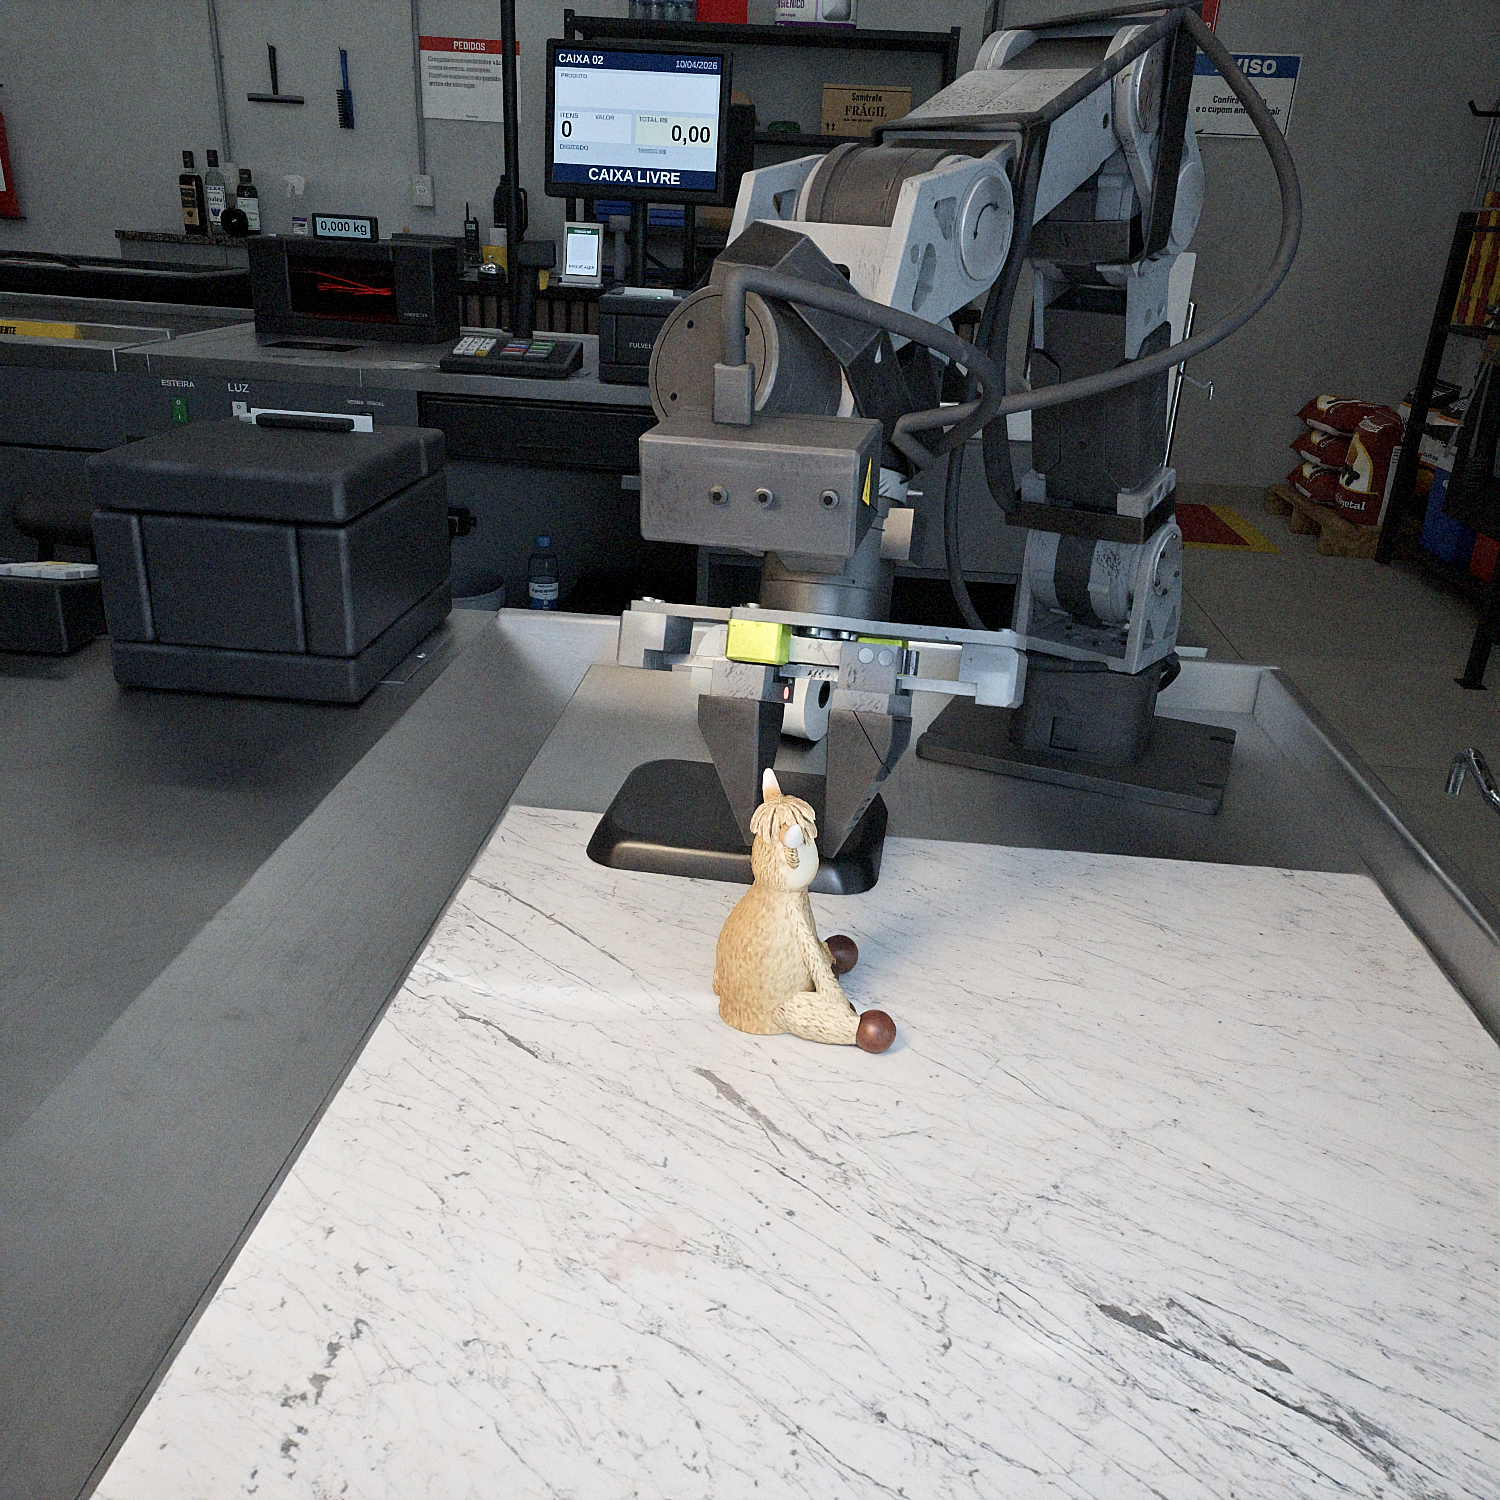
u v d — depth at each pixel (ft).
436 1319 1.296
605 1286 1.344
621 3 17.743
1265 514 19.056
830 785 1.717
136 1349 1.243
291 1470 1.141
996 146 1.727
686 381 1.543
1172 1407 1.244
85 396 7.210
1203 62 17.419
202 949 1.725
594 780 2.503
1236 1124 1.636
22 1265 1.262
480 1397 1.216
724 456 1.264
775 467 1.256
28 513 6.104
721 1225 1.430
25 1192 1.326
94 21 18.391
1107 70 1.754
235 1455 1.152
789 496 1.265
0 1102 1.420
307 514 2.376
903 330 1.320
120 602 2.471
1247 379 18.868
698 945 1.961
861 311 1.296
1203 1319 1.345
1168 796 2.511
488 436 7.084
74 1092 1.451
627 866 2.162
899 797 2.499
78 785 2.147
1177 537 2.503
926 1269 1.386
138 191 19.181
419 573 2.810
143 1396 1.208
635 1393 1.227
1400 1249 1.453
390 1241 1.387
